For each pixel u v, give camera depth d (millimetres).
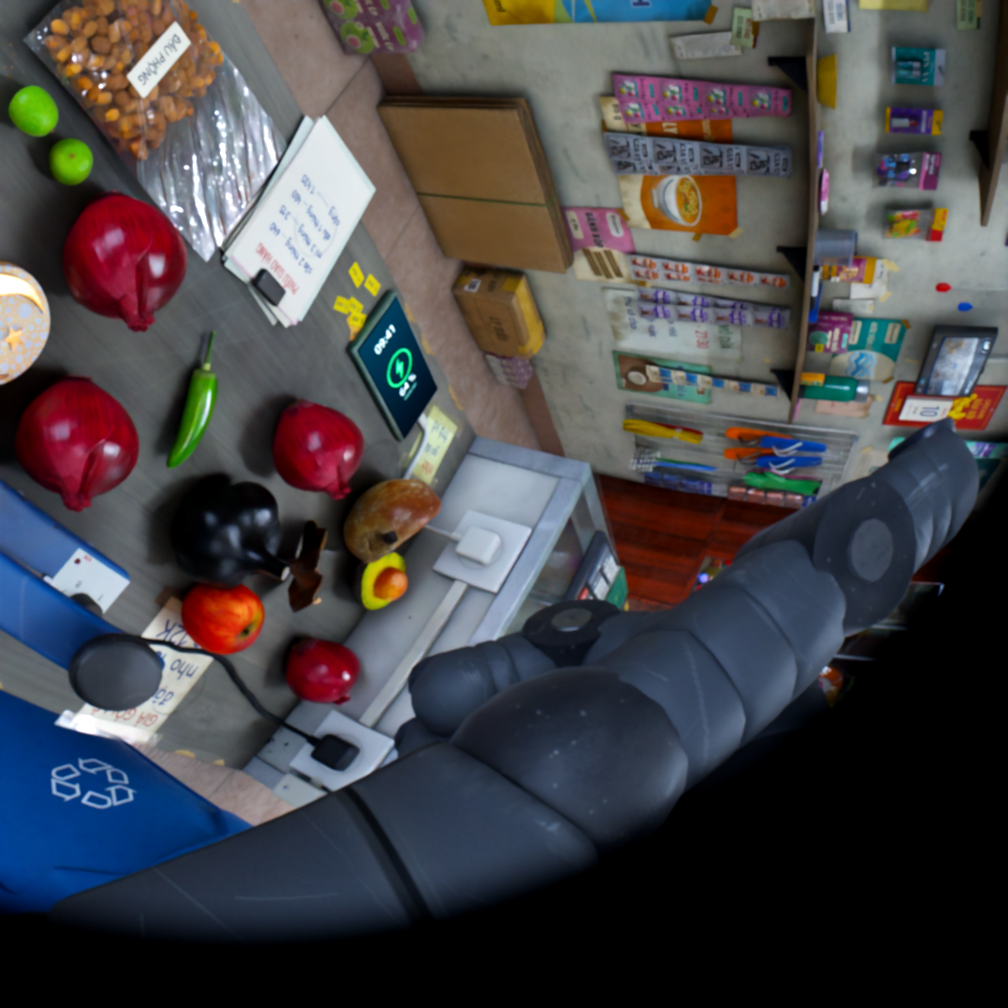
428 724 73
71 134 475
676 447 2224
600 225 1796
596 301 1997
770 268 1507
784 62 1189
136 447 424
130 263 422
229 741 568
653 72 1421
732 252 1562
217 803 1572
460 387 2277
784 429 1804
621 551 2320
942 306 1179
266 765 580
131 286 424
